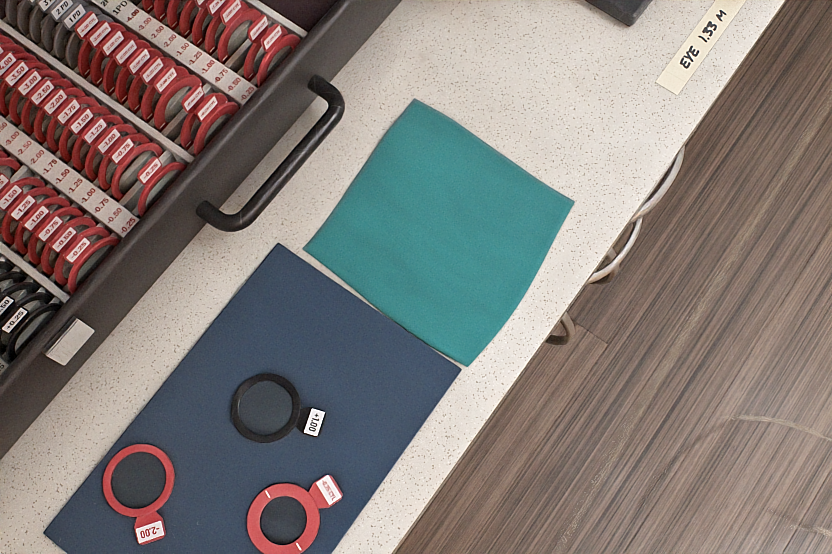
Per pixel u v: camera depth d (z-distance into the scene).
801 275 1.333
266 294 0.490
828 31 1.474
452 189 0.513
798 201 1.373
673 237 1.355
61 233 0.436
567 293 0.492
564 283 0.494
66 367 0.461
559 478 1.239
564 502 1.228
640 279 1.334
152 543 0.447
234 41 0.512
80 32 0.481
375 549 0.448
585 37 0.546
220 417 0.468
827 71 1.448
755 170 1.391
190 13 0.504
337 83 0.537
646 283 1.332
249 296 0.490
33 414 0.461
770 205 1.371
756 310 1.316
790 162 1.395
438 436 0.467
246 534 0.448
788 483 1.233
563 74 0.538
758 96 1.434
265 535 0.448
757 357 1.292
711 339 1.302
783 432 1.256
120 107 0.493
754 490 1.230
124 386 0.477
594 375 1.286
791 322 1.309
